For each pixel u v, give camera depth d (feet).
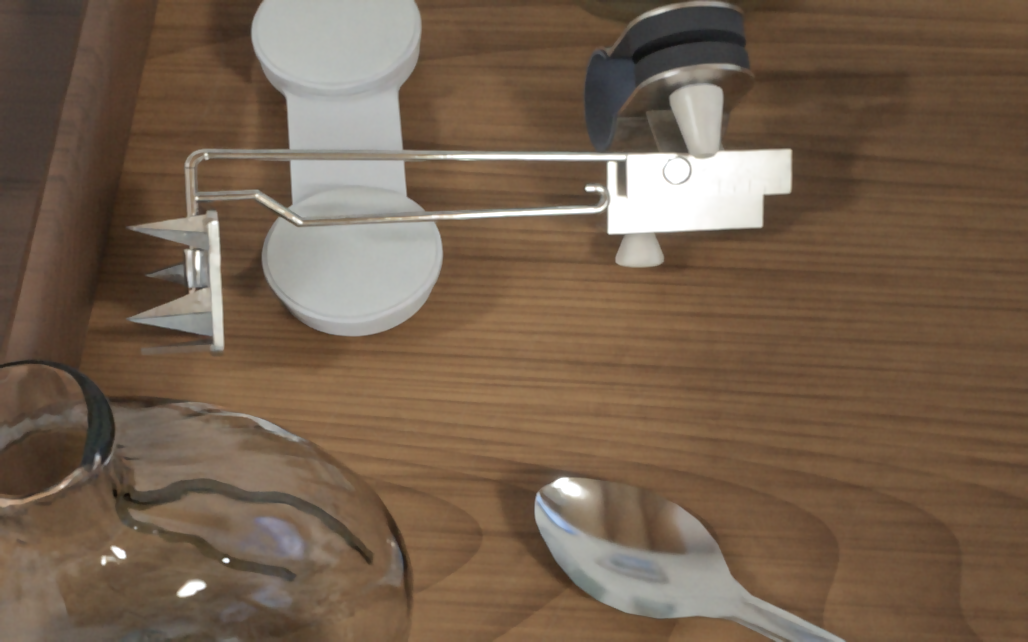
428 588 1.538
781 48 1.748
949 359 1.598
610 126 1.697
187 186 1.537
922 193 1.671
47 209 1.580
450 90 1.751
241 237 1.696
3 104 1.739
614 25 1.772
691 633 1.507
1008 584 1.508
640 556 1.533
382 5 1.727
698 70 1.545
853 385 1.593
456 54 1.769
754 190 1.614
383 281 1.599
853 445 1.569
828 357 1.606
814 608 1.510
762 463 1.568
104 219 1.683
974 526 1.532
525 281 1.657
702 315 1.632
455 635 1.519
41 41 1.768
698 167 1.602
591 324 1.635
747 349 1.615
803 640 1.468
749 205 1.632
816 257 1.650
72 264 1.603
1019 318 1.611
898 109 1.711
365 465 1.590
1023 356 1.595
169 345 1.586
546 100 1.739
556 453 1.583
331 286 1.600
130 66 1.733
